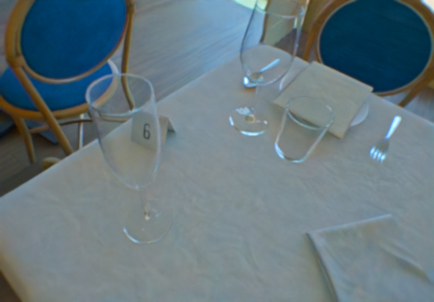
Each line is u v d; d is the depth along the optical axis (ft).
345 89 1.908
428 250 1.268
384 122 1.850
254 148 1.562
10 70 3.056
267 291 1.076
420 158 1.663
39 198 1.205
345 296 1.074
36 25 1.976
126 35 2.955
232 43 7.121
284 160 1.528
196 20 7.730
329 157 1.583
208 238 1.187
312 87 1.877
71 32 2.255
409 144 1.735
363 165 1.572
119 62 6.006
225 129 1.635
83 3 2.195
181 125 1.612
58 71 2.397
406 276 1.162
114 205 1.237
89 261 1.071
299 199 1.371
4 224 1.104
